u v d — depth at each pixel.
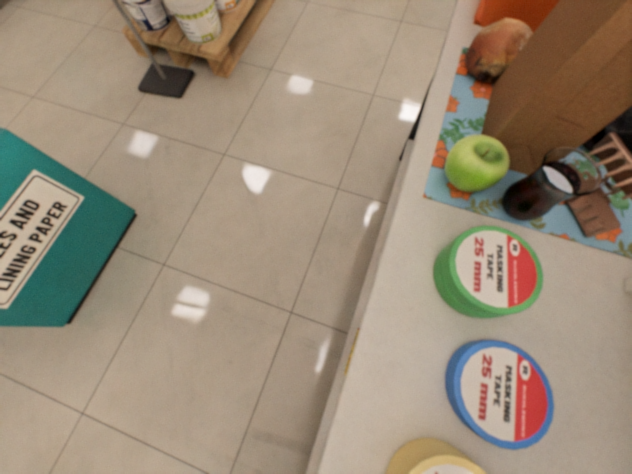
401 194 0.396
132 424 0.992
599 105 0.288
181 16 1.279
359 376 0.321
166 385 1.030
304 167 1.322
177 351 1.068
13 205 0.803
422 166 0.410
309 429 0.971
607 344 0.324
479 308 0.296
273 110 1.440
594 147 0.365
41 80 1.557
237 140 1.384
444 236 0.373
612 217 0.359
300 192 1.278
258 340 1.072
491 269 0.307
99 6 1.753
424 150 0.419
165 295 1.140
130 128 1.428
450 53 0.482
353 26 1.628
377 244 1.019
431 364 0.323
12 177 0.780
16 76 1.573
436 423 0.303
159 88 1.472
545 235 0.370
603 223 0.360
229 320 1.100
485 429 0.279
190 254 1.195
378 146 1.349
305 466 0.936
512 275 0.304
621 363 0.317
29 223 0.855
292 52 1.573
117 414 1.003
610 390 0.309
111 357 1.067
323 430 0.833
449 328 0.335
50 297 0.991
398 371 0.321
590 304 0.339
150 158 1.364
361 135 1.373
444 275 0.323
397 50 1.555
